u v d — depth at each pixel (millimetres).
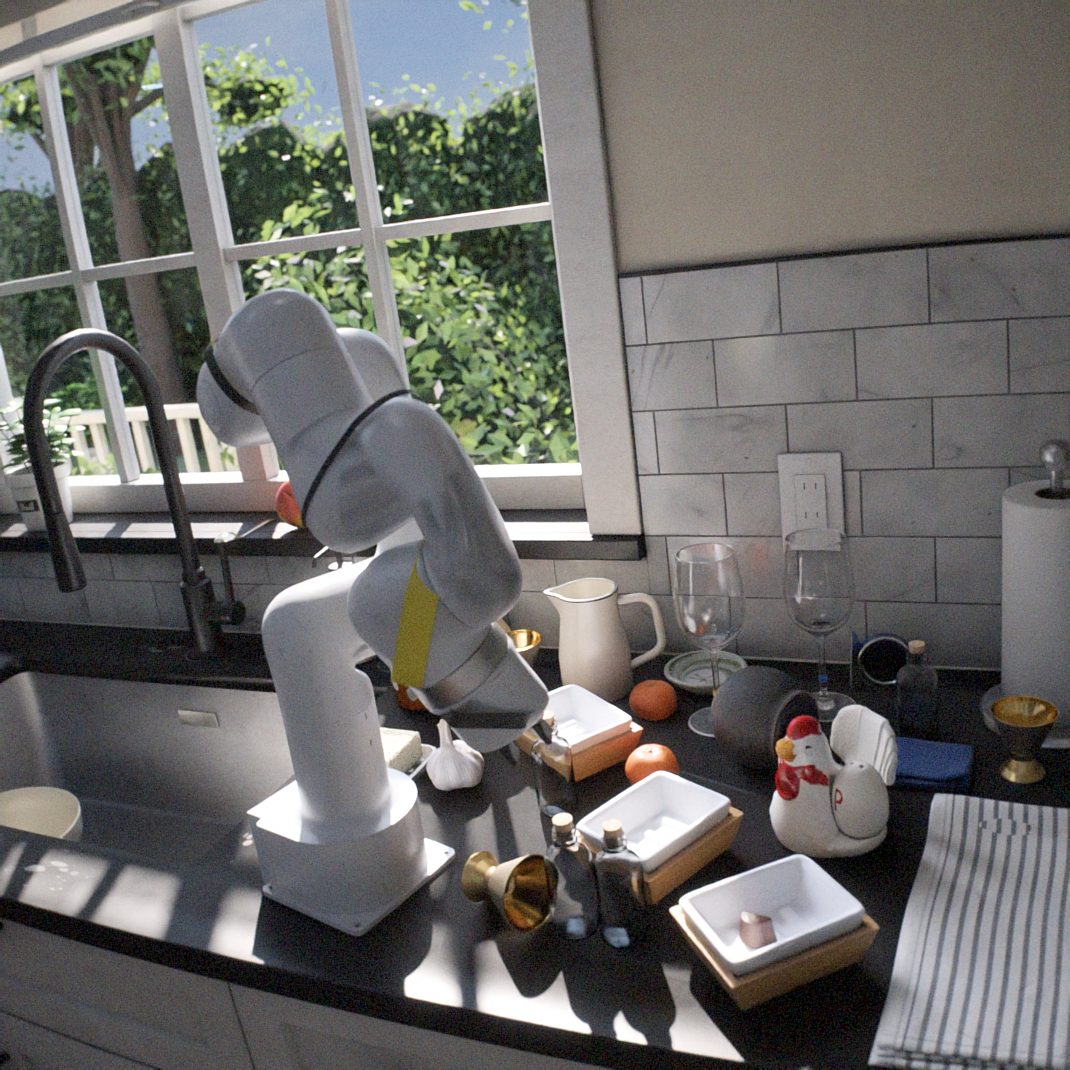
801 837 894
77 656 1604
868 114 1059
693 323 1189
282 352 744
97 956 995
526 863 882
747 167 1122
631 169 1171
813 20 1050
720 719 1022
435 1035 836
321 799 898
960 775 953
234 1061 961
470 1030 786
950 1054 658
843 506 1183
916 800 960
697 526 1263
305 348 747
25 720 1661
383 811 917
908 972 741
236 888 969
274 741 1484
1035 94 989
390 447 706
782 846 923
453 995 798
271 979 859
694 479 1246
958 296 1072
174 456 1468
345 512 726
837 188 1093
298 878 912
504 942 850
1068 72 970
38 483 1270
